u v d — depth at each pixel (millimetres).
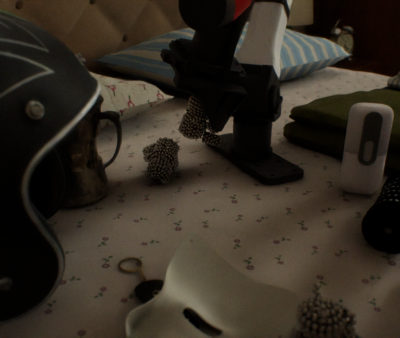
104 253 541
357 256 546
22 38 391
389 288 490
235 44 610
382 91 985
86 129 614
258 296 447
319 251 555
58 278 427
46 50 402
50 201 557
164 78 1133
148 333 416
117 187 695
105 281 493
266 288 452
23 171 366
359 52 2101
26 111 367
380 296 480
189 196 676
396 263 529
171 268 463
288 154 833
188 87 625
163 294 438
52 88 387
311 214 635
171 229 593
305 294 479
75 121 394
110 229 588
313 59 1300
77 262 524
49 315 447
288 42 1262
